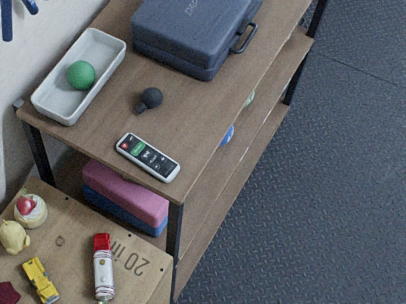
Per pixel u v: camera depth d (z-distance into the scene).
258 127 1.684
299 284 1.921
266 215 2.048
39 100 1.279
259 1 1.356
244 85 1.287
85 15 1.454
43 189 1.461
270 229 2.021
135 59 1.340
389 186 2.082
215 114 1.252
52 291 1.297
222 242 2.005
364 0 2.527
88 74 1.253
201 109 1.261
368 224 2.014
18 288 1.336
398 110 2.239
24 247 1.378
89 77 1.256
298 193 2.084
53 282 1.339
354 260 1.953
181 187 1.168
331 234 2.002
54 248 1.380
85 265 1.355
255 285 1.926
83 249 1.375
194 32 1.246
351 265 1.945
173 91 1.289
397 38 2.414
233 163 1.629
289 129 2.220
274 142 2.195
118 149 1.205
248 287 1.923
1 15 1.105
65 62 1.311
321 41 2.427
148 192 1.429
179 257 1.499
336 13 2.499
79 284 1.333
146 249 1.367
